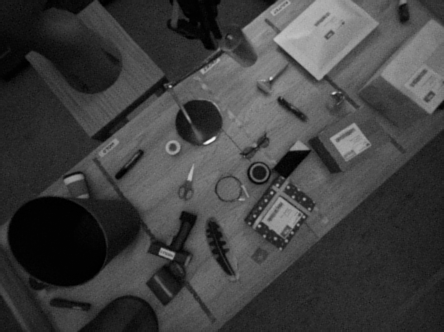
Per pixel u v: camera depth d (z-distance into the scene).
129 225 0.707
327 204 0.806
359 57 0.872
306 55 0.841
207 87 0.887
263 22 0.911
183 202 0.833
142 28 1.897
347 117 0.753
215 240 0.809
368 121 0.748
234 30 0.480
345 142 0.742
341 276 1.567
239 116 0.865
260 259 0.793
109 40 0.908
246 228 0.809
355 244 1.589
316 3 0.875
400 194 1.618
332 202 0.806
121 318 0.665
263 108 0.864
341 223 1.612
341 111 0.847
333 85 0.862
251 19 1.857
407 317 1.513
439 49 0.716
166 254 0.738
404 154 0.815
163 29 1.886
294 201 0.726
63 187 0.863
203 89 0.887
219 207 0.824
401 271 1.551
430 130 0.822
